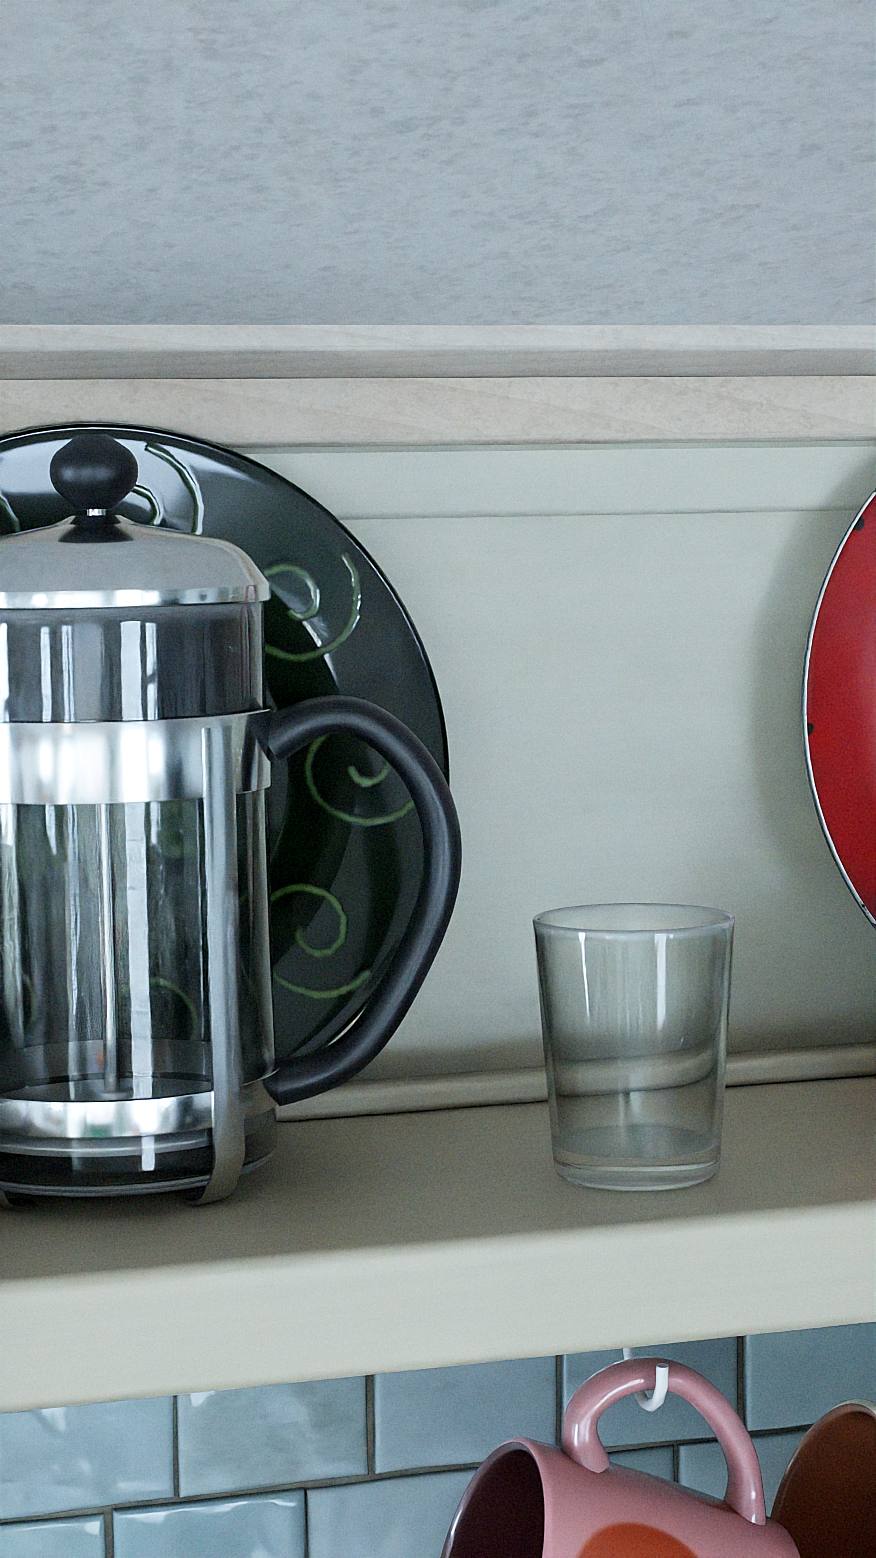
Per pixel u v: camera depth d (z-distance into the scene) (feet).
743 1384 3.334
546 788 3.213
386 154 2.532
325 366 3.015
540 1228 2.493
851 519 3.290
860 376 3.215
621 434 3.148
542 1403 3.254
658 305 3.000
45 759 2.500
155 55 2.288
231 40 2.274
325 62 2.331
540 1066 3.234
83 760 2.497
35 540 2.538
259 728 2.602
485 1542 2.890
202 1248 2.446
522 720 3.198
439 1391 3.216
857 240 2.864
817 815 3.167
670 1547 2.702
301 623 3.042
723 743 3.269
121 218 2.621
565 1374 3.259
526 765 3.204
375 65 2.346
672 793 3.256
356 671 3.049
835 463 3.249
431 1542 3.232
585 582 3.206
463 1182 2.672
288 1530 3.180
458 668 3.172
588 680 3.216
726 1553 2.731
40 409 2.963
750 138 2.576
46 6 2.185
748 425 3.188
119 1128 2.529
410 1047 3.193
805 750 3.161
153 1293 2.386
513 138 2.524
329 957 3.019
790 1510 2.984
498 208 2.685
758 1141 2.824
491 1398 3.235
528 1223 2.511
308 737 2.637
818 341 3.124
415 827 3.047
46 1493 3.099
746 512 3.253
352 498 3.096
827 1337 3.349
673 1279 2.517
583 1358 3.262
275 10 2.229
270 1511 3.173
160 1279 2.387
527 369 3.087
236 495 3.017
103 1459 3.114
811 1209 2.556
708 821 3.271
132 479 2.620
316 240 2.722
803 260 2.906
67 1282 2.367
